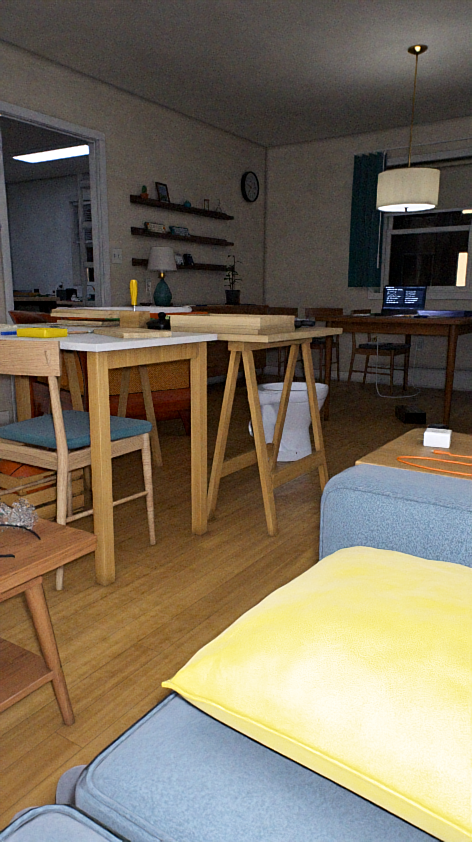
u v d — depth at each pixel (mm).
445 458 1230
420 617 652
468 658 589
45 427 2079
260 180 6647
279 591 755
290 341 2538
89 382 1818
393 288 4815
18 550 1171
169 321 2486
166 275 5535
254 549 2211
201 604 1819
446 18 3625
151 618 1740
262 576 2000
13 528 1264
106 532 1900
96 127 4679
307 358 2663
